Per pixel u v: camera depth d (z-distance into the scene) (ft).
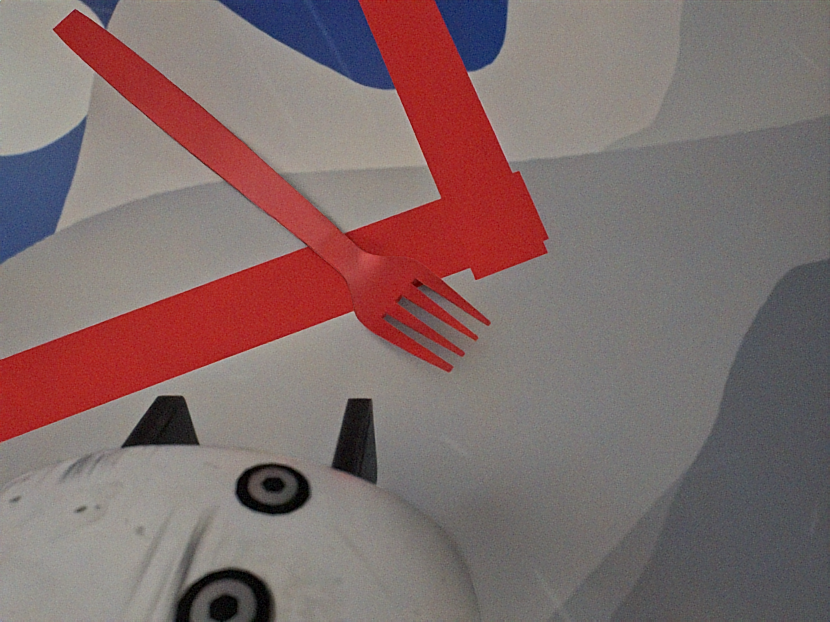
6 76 0.643
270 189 0.593
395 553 0.188
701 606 0.538
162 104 0.614
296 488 0.192
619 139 0.628
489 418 0.571
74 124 0.631
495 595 0.540
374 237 0.606
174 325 0.588
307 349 0.584
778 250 0.605
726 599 0.539
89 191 0.616
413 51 0.647
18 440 0.566
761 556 0.546
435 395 0.575
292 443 0.566
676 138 0.629
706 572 0.544
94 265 0.600
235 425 0.569
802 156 0.625
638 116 0.634
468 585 0.212
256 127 0.630
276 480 0.193
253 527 0.174
